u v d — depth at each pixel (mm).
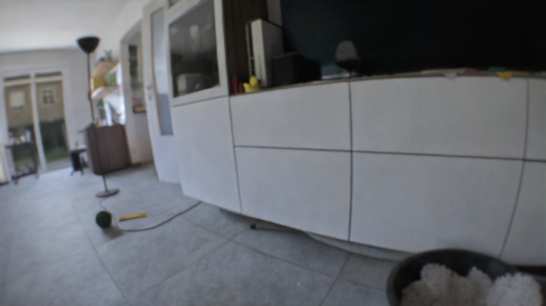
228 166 1190
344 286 740
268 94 942
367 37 877
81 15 2432
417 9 714
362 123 732
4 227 1114
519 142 422
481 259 490
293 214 994
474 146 519
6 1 1238
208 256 1010
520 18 447
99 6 2390
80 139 3902
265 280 827
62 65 3441
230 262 959
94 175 2916
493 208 498
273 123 958
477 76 483
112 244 1093
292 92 871
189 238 1181
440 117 572
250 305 698
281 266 908
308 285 775
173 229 1288
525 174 419
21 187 2386
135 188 2170
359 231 814
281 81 1008
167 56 1358
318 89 803
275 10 1270
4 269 659
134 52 3560
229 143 1148
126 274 846
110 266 892
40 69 3066
